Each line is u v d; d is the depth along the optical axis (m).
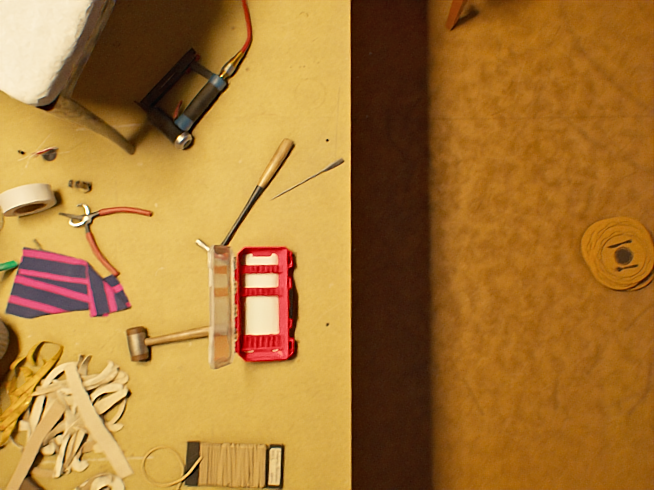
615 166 2.314
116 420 1.493
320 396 1.495
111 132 1.401
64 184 1.535
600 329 2.286
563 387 2.279
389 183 2.330
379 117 2.344
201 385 1.503
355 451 2.284
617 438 2.266
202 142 1.533
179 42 1.546
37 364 1.514
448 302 2.303
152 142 1.535
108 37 1.551
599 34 2.340
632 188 2.309
